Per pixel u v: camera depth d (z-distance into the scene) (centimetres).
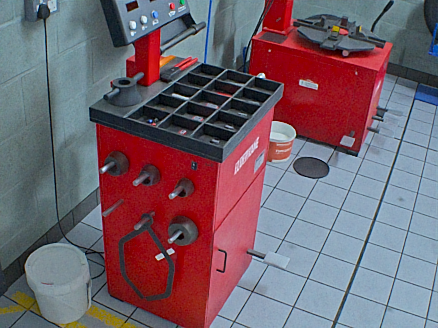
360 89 313.4
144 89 186.4
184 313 206.4
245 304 227.3
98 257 244.2
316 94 327.6
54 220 243.3
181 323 210.6
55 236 246.4
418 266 252.9
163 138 165.5
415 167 330.4
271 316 222.2
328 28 335.7
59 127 227.0
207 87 192.9
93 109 172.8
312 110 334.1
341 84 317.1
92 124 250.3
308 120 338.8
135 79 180.4
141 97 179.5
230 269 215.1
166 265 196.8
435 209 293.8
